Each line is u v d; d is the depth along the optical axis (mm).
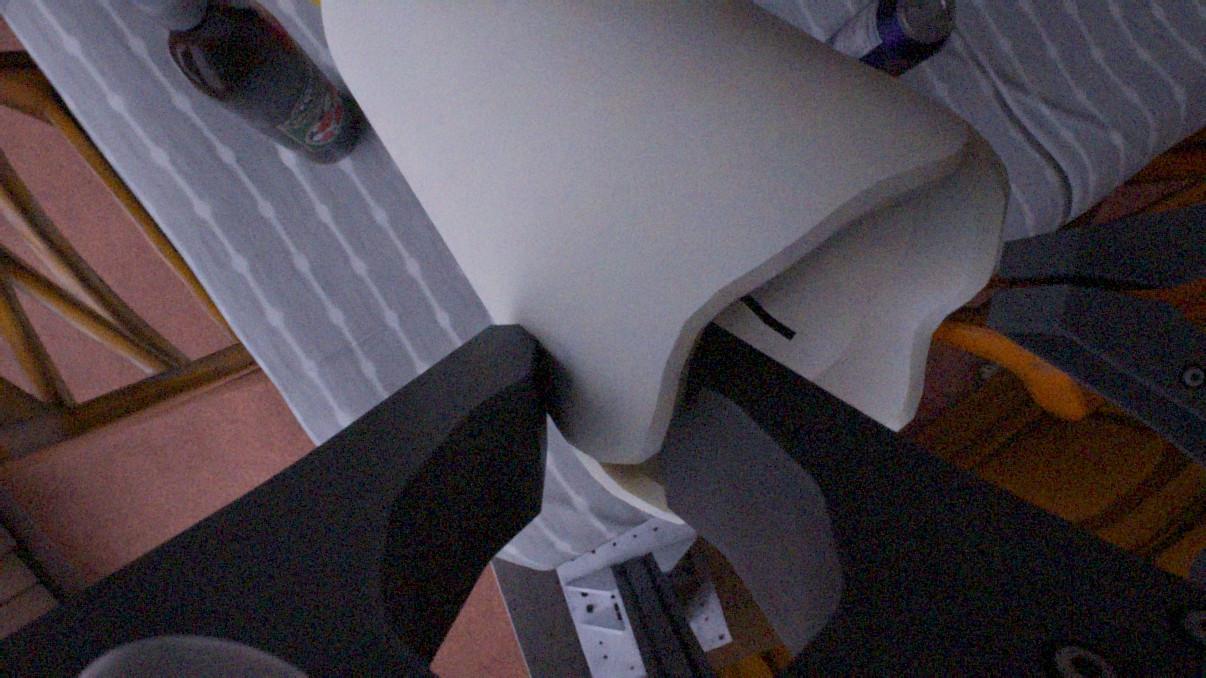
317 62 508
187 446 1242
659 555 848
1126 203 1453
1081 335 125
